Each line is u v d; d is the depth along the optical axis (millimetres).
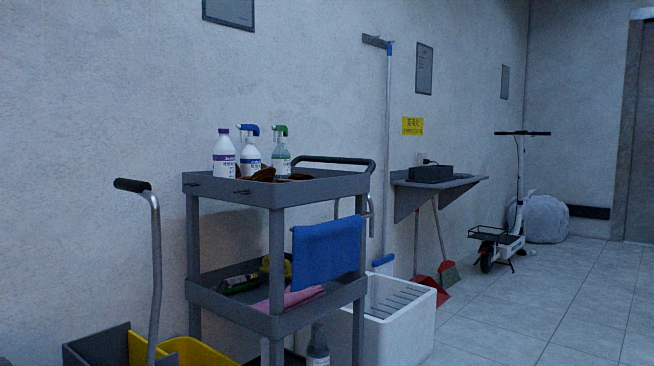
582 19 4277
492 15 3706
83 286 1220
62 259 1171
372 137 2354
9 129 1054
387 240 2577
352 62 2152
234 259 1651
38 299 1133
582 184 4389
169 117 1388
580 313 2497
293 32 1805
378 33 2318
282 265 1119
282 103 1787
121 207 1288
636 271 3298
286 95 1802
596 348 2084
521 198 3756
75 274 1201
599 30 4192
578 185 4413
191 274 1372
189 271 1379
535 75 4597
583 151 4360
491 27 3710
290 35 1792
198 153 1485
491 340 2153
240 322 1199
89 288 1234
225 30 1533
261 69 1681
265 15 1675
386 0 2354
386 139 2365
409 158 2714
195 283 1380
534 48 4583
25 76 1071
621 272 3269
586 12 4251
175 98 1400
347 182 1304
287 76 1798
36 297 1129
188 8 1410
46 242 1137
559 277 3135
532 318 2420
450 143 3210
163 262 1413
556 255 3719
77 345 1047
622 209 4178
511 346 2094
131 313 1340
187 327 1507
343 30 2073
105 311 1275
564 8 4372
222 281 1401
